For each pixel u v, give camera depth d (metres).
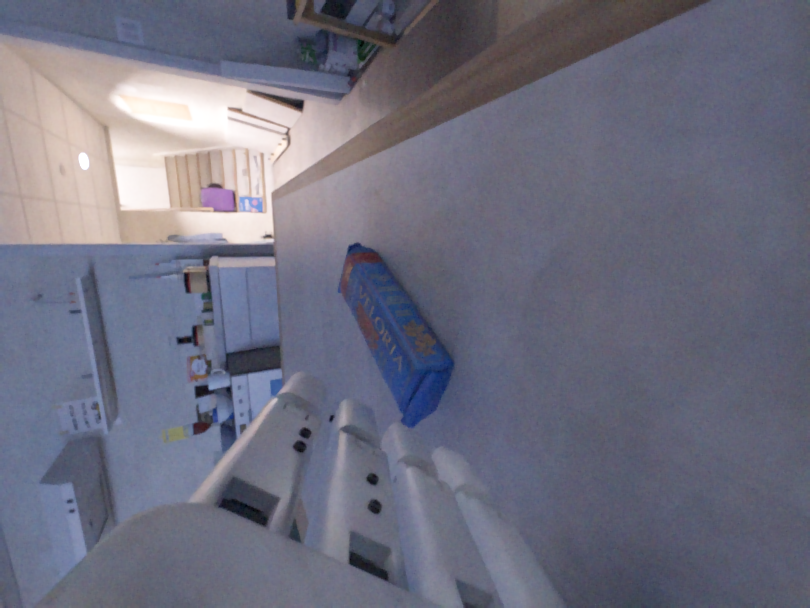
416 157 0.173
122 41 1.884
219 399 1.672
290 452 0.066
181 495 2.480
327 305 0.352
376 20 1.846
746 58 0.064
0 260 1.826
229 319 1.831
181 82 3.172
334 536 0.052
